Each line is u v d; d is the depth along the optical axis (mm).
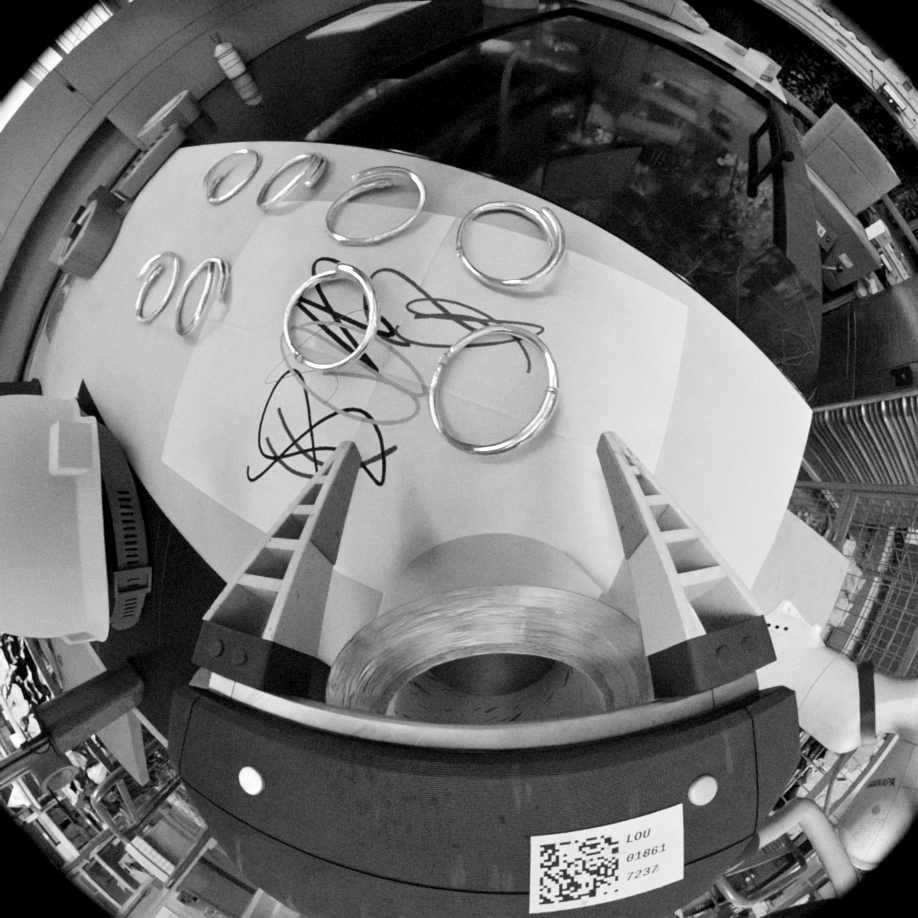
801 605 289
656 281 142
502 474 142
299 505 83
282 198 143
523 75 166
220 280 146
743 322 139
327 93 162
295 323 149
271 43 176
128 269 164
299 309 150
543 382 142
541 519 140
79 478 100
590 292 143
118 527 125
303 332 149
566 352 142
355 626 143
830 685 131
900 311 287
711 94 157
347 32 174
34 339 181
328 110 160
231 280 153
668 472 139
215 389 151
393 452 144
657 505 75
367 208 150
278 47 184
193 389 152
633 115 159
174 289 157
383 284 148
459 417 144
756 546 134
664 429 139
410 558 142
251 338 151
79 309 171
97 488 109
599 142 147
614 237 144
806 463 882
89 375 162
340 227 151
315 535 76
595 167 146
